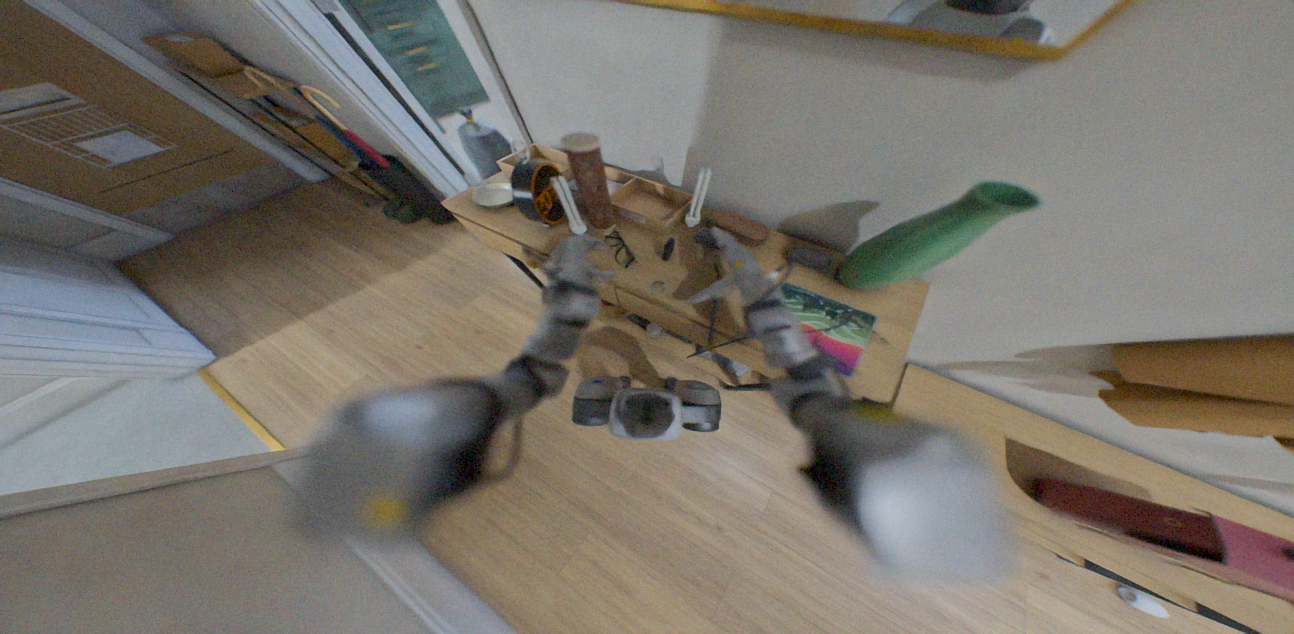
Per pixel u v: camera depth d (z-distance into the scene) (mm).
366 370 1199
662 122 505
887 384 409
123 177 1392
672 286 504
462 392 155
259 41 1006
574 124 615
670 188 594
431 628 702
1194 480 638
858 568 866
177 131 1424
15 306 947
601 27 413
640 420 357
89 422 1078
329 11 863
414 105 1161
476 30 512
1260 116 230
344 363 1216
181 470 737
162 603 525
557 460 1020
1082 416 660
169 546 602
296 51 896
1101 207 325
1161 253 335
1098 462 656
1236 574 421
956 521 99
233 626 543
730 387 1084
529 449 1039
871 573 860
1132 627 802
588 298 299
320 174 1924
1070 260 387
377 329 1308
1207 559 416
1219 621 634
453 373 1195
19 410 1010
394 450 105
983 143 325
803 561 874
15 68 1085
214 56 1155
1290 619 518
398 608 709
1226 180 266
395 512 98
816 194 484
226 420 1086
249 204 1765
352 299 1399
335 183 1920
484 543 892
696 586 842
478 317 1347
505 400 205
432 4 1930
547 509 941
